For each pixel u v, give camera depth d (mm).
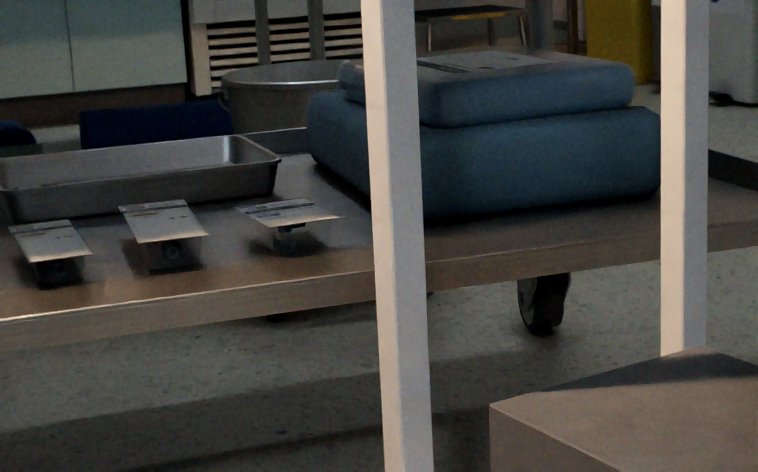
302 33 4261
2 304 1119
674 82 1089
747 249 2325
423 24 5035
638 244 1246
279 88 2008
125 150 1618
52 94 4151
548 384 1730
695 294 1130
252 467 1519
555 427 930
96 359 1921
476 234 1271
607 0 4459
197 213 1423
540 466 935
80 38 4071
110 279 1179
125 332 1112
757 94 3789
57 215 1414
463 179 1319
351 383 1771
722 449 879
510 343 1898
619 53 4439
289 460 1533
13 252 1295
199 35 4163
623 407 960
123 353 1942
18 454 1591
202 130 2570
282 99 2018
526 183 1339
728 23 3828
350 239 1277
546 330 1922
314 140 1631
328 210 1405
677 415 940
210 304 1130
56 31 4045
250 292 1138
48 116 4161
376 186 970
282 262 1207
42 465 1556
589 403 970
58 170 1594
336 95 1612
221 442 1596
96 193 1420
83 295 1133
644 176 1373
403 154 955
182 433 1630
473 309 2065
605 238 1234
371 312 2076
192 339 1989
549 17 1799
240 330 2020
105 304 1104
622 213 1325
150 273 1192
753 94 3790
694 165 1103
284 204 1309
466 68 1412
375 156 964
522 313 1963
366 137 1396
